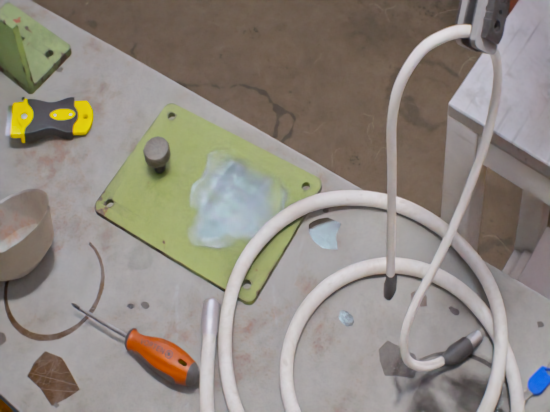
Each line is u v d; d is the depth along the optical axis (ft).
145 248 3.086
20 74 3.467
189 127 3.334
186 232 3.086
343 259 3.011
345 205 3.100
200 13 7.382
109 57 3.582
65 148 3.348
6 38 3.378
